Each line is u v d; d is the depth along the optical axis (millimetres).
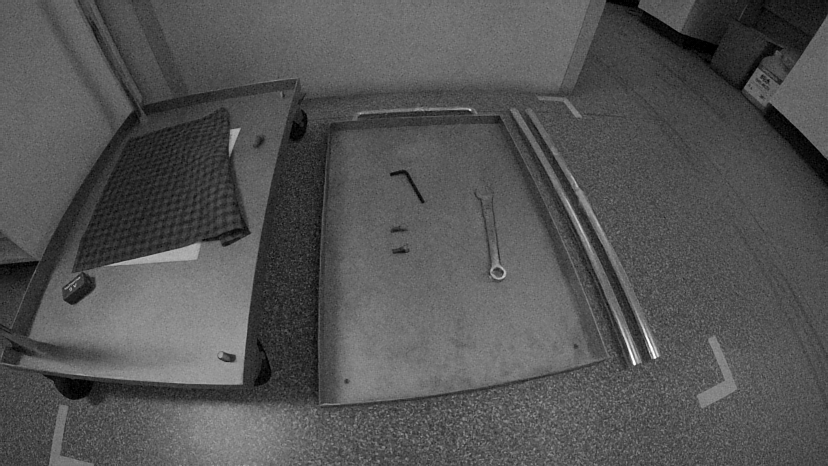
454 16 689
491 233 560
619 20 1619
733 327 456
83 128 499
